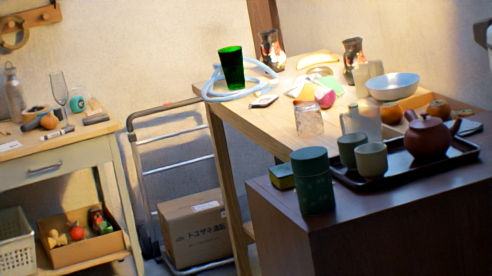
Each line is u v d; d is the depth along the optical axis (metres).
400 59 3.747
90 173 4.791
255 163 5.009
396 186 2.383
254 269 4.536
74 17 4.633
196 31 4.801
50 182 4.747
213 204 4.566
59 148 4.217
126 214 4.364
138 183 4.864
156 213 4.767
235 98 3.883
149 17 4.727
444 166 2.423
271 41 4.107
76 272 4.623
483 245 2.380
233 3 4.824
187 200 4.670
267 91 3.904
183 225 4.516
